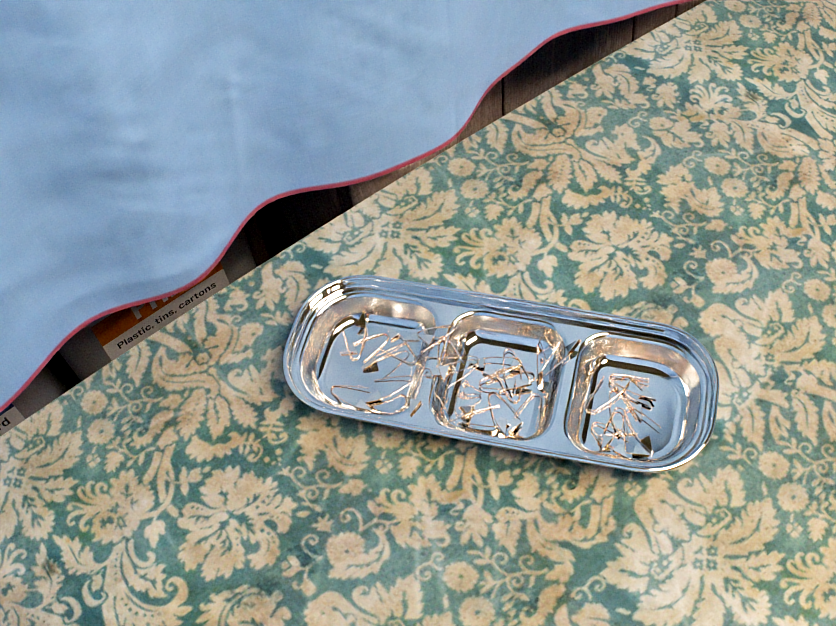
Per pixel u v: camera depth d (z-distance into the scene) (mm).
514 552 509
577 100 685
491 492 529
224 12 515
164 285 611
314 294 579
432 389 547
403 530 521
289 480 543
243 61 550
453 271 611
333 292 588
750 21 723
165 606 507
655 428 540
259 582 511
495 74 692
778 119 662
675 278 594
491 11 636
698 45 710
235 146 596
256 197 643
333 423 561
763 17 725
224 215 617
